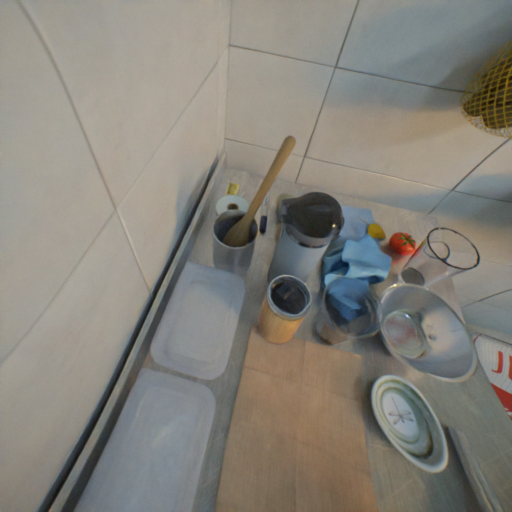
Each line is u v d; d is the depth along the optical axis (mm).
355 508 437
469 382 549
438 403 521
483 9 520
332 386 510
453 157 717
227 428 464
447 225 890
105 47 251
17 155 195
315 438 465
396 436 477
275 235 676
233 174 819
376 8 533
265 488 430
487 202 795
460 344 537
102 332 381
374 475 458
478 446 503
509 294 1073
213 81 591
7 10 178
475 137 670
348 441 469
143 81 326
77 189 261
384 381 514
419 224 770
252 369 514
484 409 531
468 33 540
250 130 794
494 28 534
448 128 666
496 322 1232
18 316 234
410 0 519
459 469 483
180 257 575
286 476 439
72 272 287
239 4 577
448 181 772
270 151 832
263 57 642
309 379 513
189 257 642
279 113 735
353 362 538
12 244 209
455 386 541
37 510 388
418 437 483
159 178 437
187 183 583
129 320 464
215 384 498
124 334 458
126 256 394
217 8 508
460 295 1153
